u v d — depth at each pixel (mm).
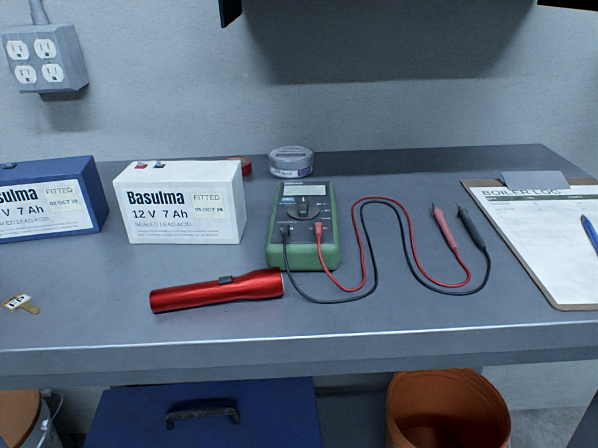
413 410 1002
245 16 710
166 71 751
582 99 807
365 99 792
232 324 422
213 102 784
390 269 493
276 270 445
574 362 1218
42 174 534
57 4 688
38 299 463
